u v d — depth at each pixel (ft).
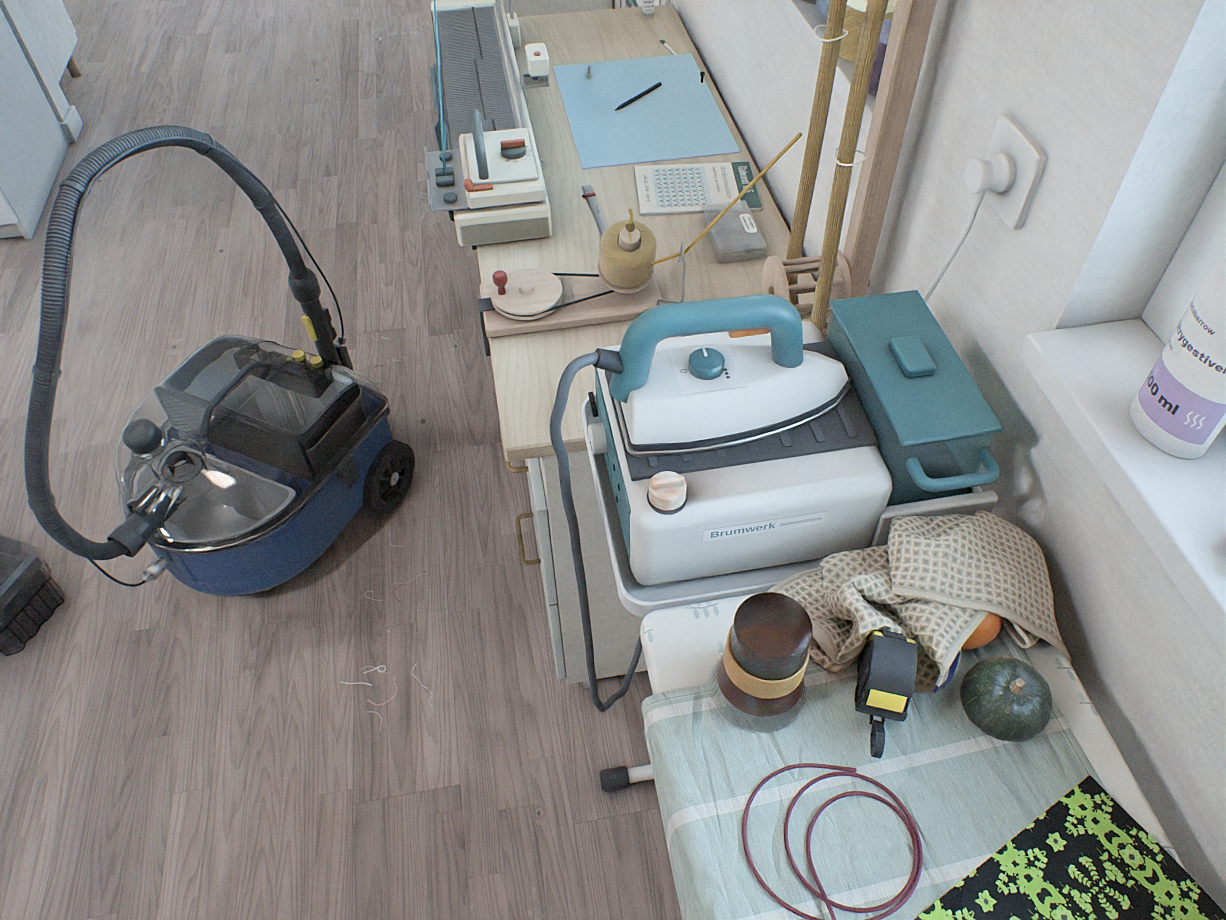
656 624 2.833
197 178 9.784
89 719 5.771
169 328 8.202
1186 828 2.570
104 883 5.132
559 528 4.521
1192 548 2.293
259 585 6.006
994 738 2.585
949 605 2.666
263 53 11.653
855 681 2.700
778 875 2.346
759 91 5.352
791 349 2.814
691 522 2.777
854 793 2.472
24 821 5.357
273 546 5.824
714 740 2.581
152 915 5.023
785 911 2.289
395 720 5.760
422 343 8.062
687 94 6.031
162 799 5.439
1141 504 2.414
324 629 6.188
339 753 5.621
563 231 5.053
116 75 11.284
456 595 6.361
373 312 8.338
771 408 2.854
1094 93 2.512
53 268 4.250
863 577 2.716
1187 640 2.458
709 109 5.903
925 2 3.077
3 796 5.454
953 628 2.612
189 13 12.421
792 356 2.838
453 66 5.888
